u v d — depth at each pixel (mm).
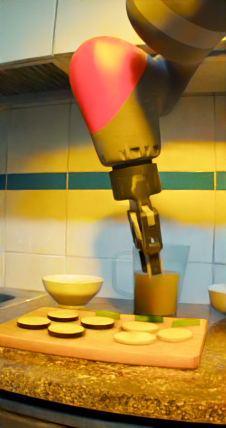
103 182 1153
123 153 612
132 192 620
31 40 857
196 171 1077
